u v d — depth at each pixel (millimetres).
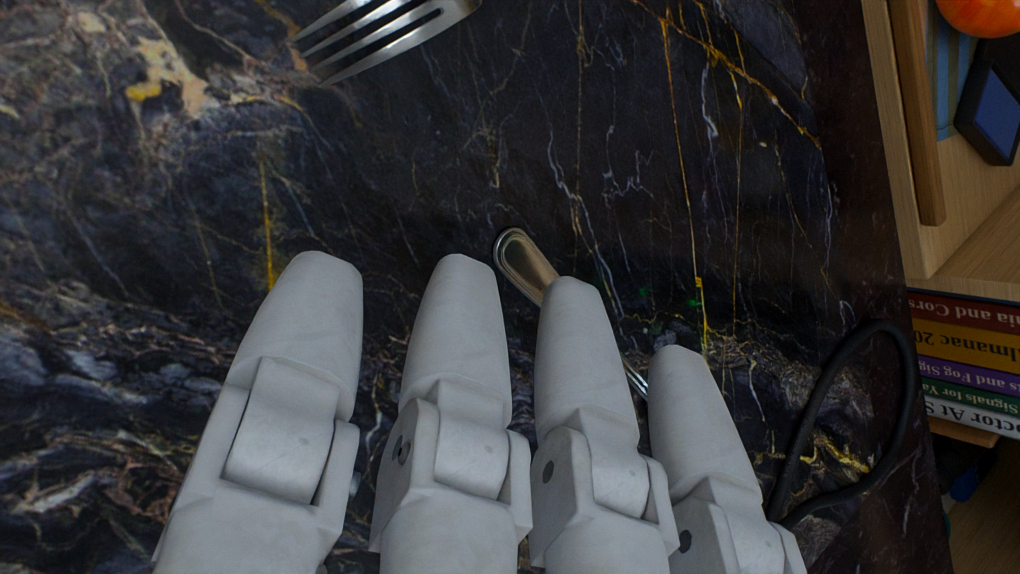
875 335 525
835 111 460
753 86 407
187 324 252
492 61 308
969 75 611
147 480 251
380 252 290
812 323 472
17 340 225
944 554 641
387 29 262
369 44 276
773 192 430
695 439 111
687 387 120
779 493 466
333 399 83
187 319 252
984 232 658
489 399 95
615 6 342
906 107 561
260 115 257
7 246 220
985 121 613
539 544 93
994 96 616
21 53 216
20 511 231
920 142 567
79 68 224
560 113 332
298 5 259
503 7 308
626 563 84
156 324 246
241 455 72
